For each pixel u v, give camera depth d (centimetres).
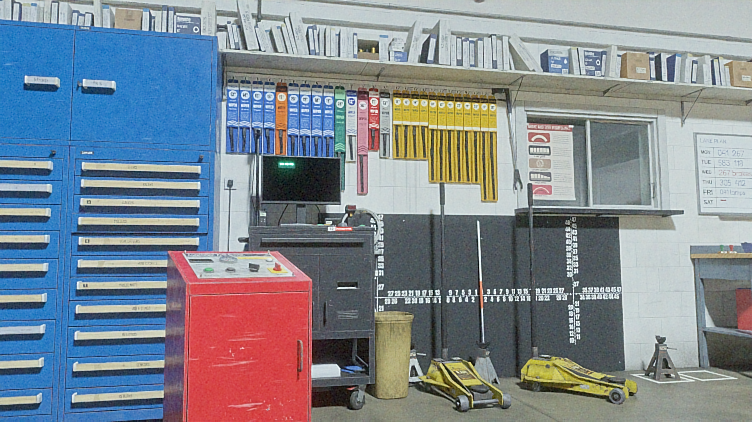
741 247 476.4
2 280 292.8
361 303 334.5
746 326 438.9
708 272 451.7
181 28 365.4
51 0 353.2
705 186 475.4
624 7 473.7
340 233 335.7
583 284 443.3
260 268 210.2
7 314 291.9
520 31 447.1
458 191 429.0
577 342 437.7
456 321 418.1
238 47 371.4
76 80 309.2
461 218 426.2
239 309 191.6
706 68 454.8
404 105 422.2
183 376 181.4
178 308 193.5
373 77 420.1
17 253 295.4
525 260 434.4
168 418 201.6
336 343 387.7
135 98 315.1
